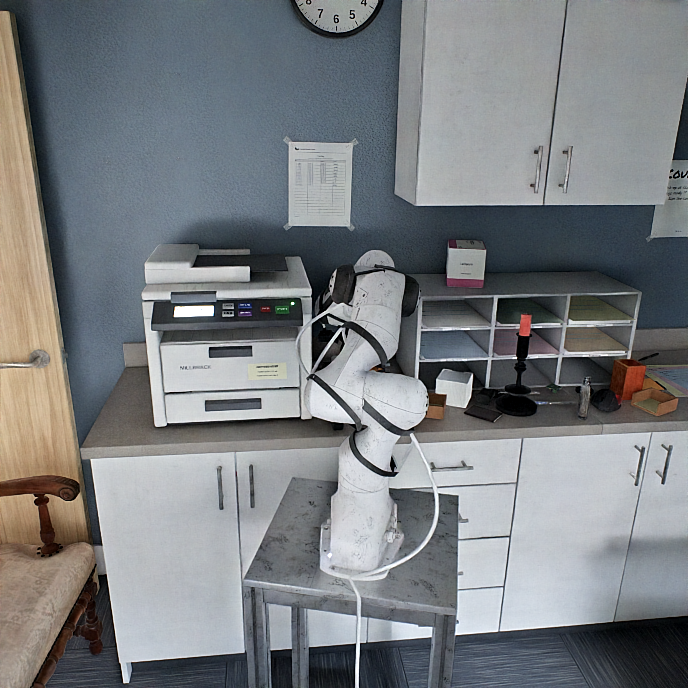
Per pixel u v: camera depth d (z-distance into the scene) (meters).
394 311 1.345
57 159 2.023
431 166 1.841
